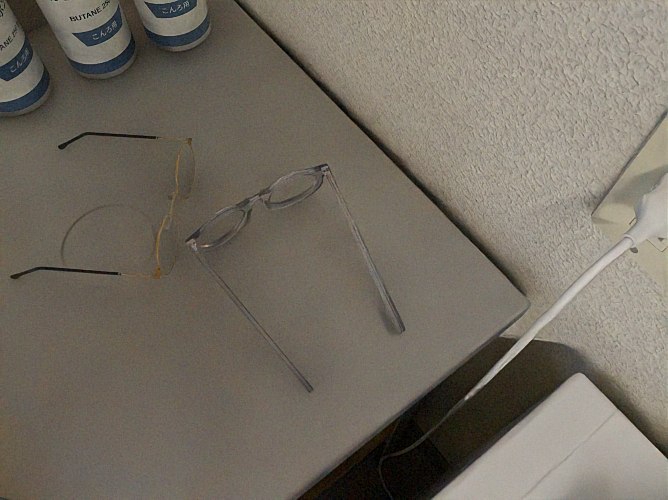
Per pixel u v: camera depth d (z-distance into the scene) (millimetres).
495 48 387
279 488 427
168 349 474
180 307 490
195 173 549
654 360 435
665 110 309
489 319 483
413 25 446
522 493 424
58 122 577
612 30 308
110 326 483
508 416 737
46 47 621
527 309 494
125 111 582
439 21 418
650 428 490
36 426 448
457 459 1058
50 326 483
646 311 411
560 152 392
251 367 467
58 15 529
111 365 468
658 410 466
